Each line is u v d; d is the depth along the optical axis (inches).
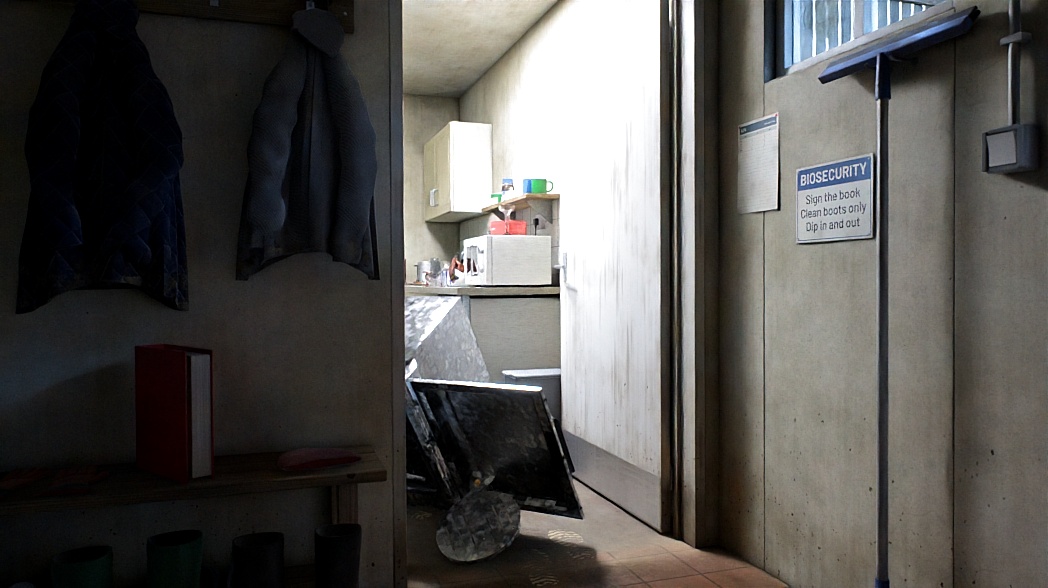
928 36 66.53
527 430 100.70
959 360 66.92
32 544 76.59
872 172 76.12
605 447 124.80
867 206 76.81
